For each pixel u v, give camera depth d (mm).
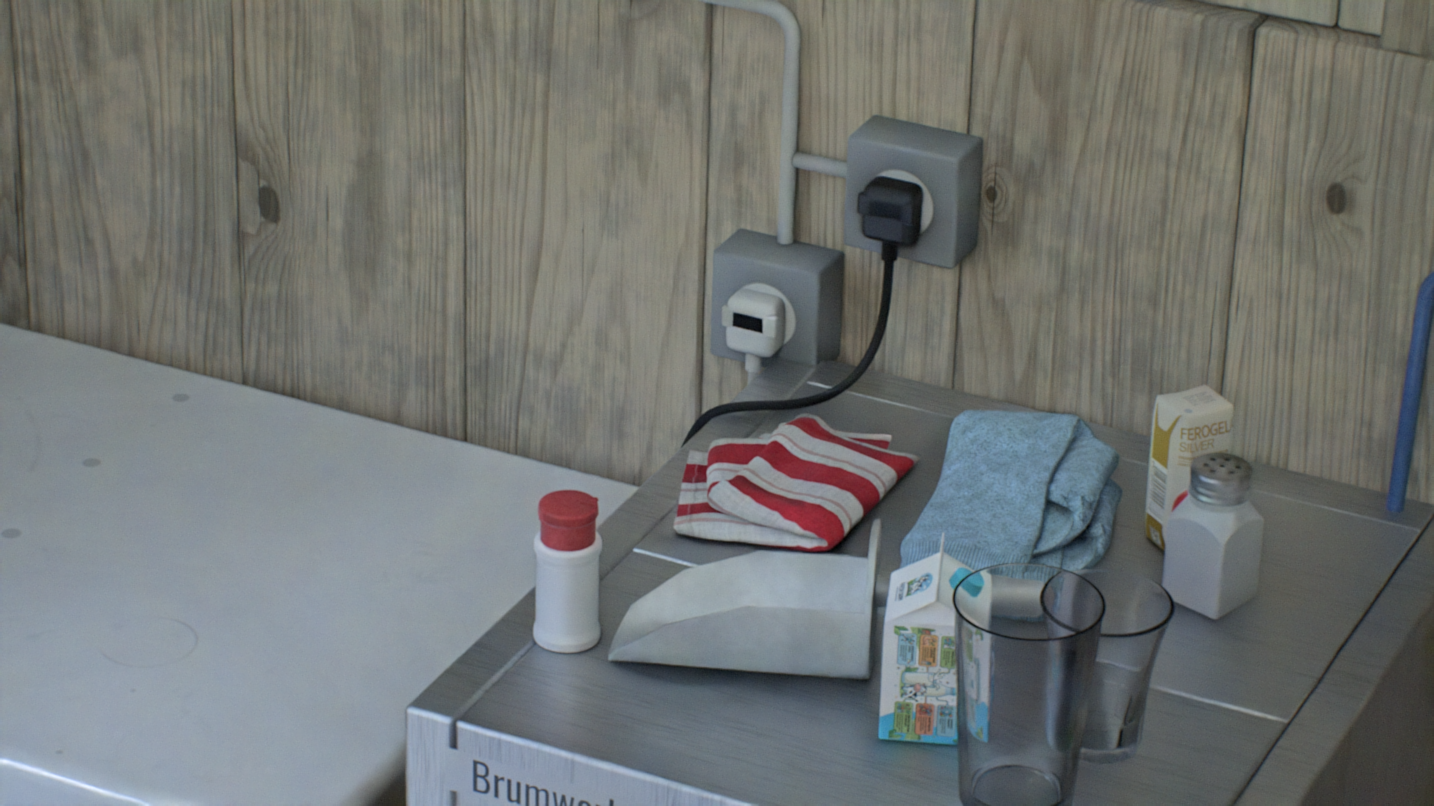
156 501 2966
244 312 3230
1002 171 2880
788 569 2623
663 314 3056
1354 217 2776
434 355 3165
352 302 3179
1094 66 2814
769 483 2762
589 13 2975
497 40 3020
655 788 2482
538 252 3082
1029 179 2873
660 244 3031
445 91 3059
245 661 2777
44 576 2869
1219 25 2761
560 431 3142
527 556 2911
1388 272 2782
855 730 2532
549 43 3001
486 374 3151
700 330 3050
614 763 2493
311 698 2738
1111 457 2754
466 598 2857
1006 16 2828
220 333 3249
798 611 2529
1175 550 2662
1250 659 2618
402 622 2827
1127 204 2847
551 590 2585
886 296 2888
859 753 2509
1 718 2707
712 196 2994
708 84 2960
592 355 3100
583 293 3080
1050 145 2854
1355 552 2743
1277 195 2794
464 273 3125
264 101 3136
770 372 2950
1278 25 2754
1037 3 2814
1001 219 2896
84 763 2662
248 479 2999
